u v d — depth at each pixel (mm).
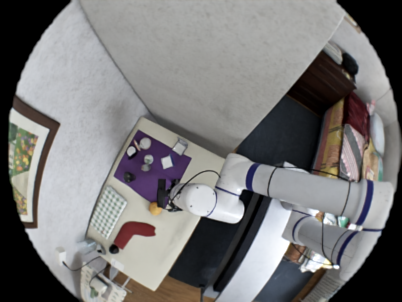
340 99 1246
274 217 914
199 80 393
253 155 1627
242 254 1122
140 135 894
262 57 225
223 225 1477
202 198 450
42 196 357
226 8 163
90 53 373
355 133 1036
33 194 288
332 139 1225
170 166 853
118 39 337
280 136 1672
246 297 769
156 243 765
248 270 832
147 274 713
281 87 266
